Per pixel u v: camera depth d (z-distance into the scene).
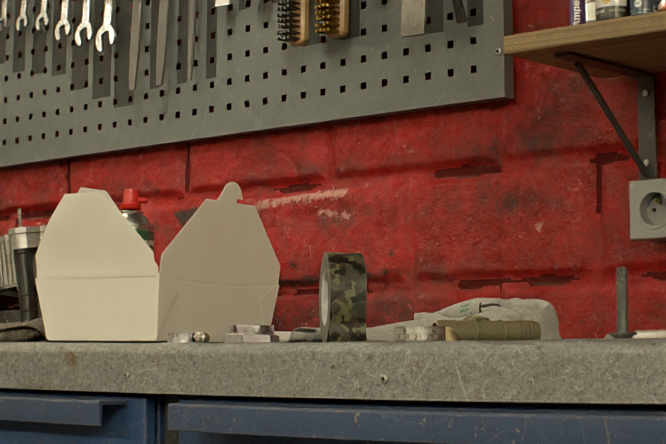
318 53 2.236
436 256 2.100
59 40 2.589
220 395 1.354
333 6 2.152
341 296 1.399
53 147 2.641
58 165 2.670
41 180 2.702
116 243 1.564
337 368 1.265
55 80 2.651
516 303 1.695
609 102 1.929
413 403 1.249
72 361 1.496
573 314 1.941
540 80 2.002
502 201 2.029
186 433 1.402
